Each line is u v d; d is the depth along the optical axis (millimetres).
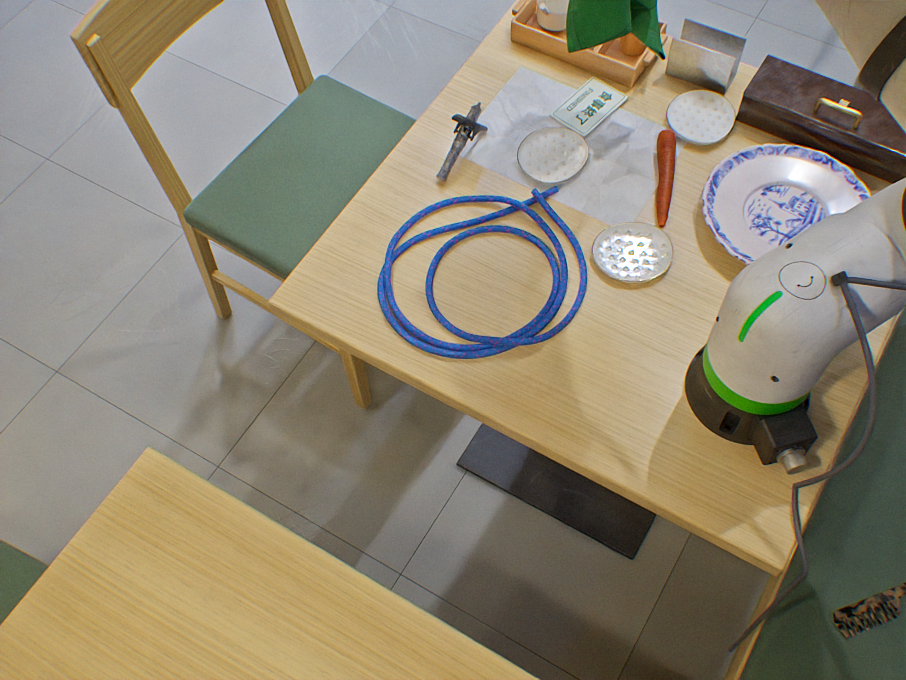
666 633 1780
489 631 1789
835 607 1355
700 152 1422
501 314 1288
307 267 1334
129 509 1161
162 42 1629
